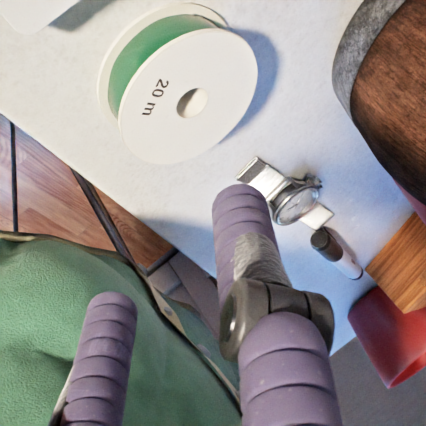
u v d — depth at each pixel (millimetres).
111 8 222
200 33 222
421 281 572
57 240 283
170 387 240
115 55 236
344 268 534
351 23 302
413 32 269
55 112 244
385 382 663
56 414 122
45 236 277
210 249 403
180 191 334
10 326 217
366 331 674
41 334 217
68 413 120
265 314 87
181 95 241
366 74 293
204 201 355
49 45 219
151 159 260
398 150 286
